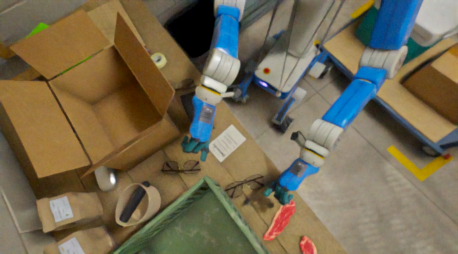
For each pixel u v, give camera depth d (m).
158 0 1.330
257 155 0.826
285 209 0.761
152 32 1.005
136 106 0.915
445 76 1.301
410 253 1.450
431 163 1.567
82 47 0.734
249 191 0.796
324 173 1.601
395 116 1.505
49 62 0.721
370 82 0.718
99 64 0.792
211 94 0.558
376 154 1.607
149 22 1.019
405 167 1.572
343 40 1.657
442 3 1.285
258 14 1.925
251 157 0.826
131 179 0.845
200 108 0.570
